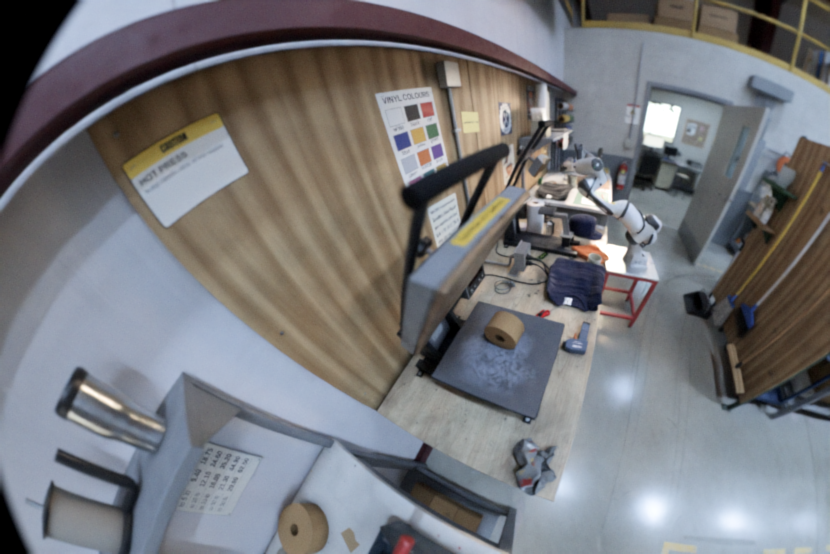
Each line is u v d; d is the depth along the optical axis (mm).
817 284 594
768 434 987
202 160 151
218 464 249
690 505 884
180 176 126
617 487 1069
